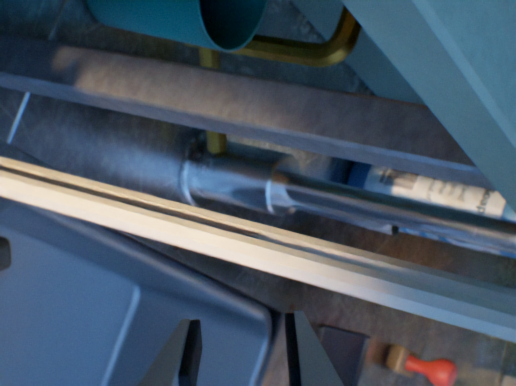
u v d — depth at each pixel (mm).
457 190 912
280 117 459
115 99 506
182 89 488
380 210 685
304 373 169
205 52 704
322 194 707
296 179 721
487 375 1448
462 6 266
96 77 514
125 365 958
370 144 435
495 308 306
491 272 1372
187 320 208
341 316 1017
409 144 427
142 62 504
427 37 264
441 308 312
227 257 353
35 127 615
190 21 582
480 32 280
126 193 406
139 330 963
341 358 1029
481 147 341
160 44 697
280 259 341
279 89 464
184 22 586
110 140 674
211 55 705
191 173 746
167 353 187
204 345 928
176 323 947
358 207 693
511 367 1538
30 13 593
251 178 721
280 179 725
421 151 424
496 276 1393
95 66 516
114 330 957
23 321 853
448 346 1291
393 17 259
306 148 470
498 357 1474
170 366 179
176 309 951
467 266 1289
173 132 729
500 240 644
